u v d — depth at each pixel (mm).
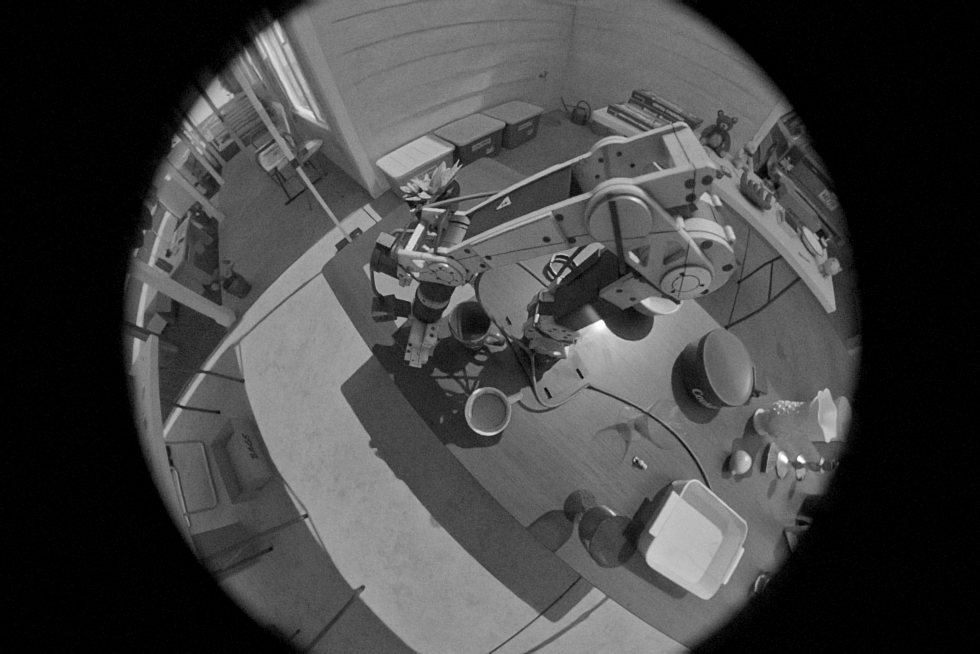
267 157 1648
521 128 1873
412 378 486
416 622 723
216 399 1137
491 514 964
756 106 944
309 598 713
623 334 515
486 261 212
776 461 350
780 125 1725
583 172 160
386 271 303
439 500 990
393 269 298
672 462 402
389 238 281
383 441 1095
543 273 579
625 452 418
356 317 542
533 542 905
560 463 418
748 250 1590
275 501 926
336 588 765
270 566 756
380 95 1176
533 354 407
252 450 964
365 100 1135
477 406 458
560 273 319
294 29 531
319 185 1965
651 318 529
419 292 346
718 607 240
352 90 1023
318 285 1466
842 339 1196
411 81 1233
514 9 1115
